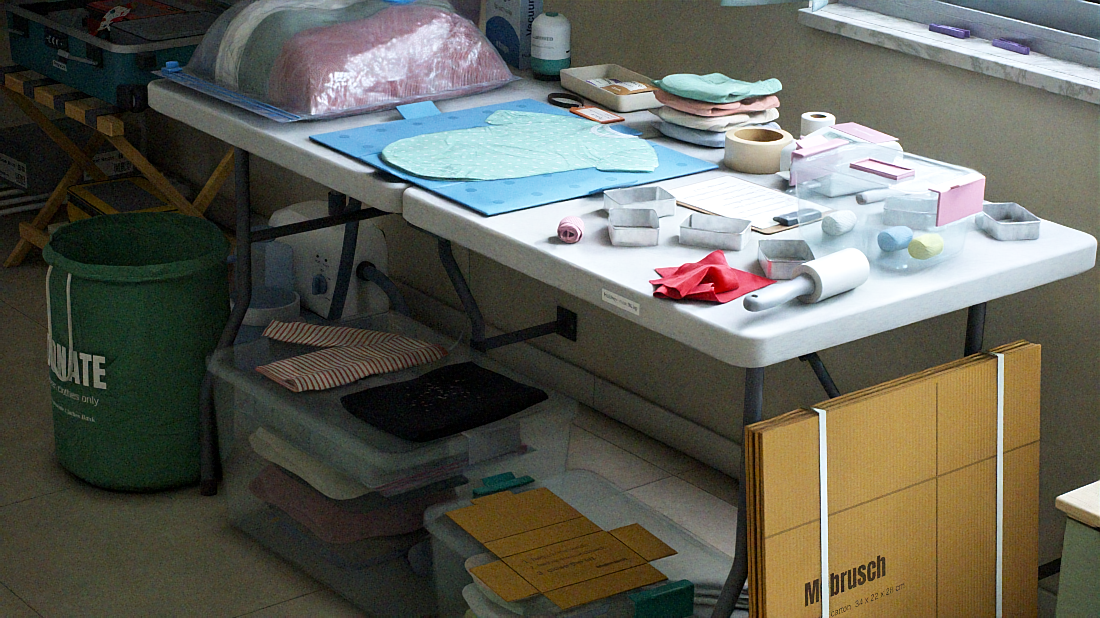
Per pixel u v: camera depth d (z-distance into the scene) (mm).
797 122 3812
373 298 4585
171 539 3817
